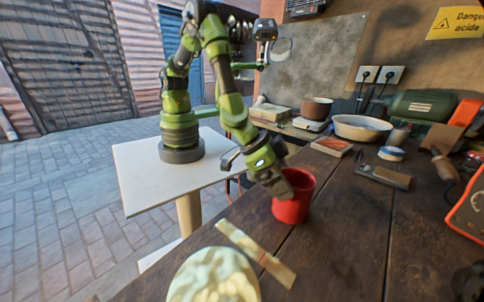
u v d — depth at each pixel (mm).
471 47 780
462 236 370
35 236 1301
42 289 1018
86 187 1771
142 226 1370
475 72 793
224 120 321
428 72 878
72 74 2956
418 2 837
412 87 926
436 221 401
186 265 300
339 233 363
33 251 1204
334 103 1180
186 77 550
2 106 2505
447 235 370
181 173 564
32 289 1015
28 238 1287
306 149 708
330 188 492
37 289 1017
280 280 283
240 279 282
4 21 2376
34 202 1595
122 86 3511
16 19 2438
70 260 1147
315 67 1190
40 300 973
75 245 1236
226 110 322
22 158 2266
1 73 2431
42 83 2762
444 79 854
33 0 2487
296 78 1299
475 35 761
